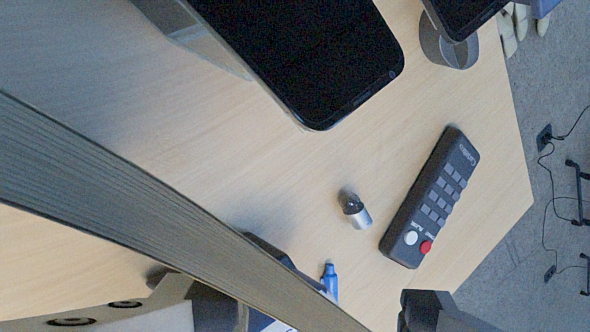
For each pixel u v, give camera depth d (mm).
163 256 75
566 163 2494
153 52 232
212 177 263
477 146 435
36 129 63
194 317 107
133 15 226
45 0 215
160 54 233
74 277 244
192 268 78
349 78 226
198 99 246
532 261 2688
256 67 201
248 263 86
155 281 257
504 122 453
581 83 2288
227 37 194
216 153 260
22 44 215
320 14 214
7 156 63
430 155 390
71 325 87
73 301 248
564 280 3243
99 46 223
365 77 231
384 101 330
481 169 454
